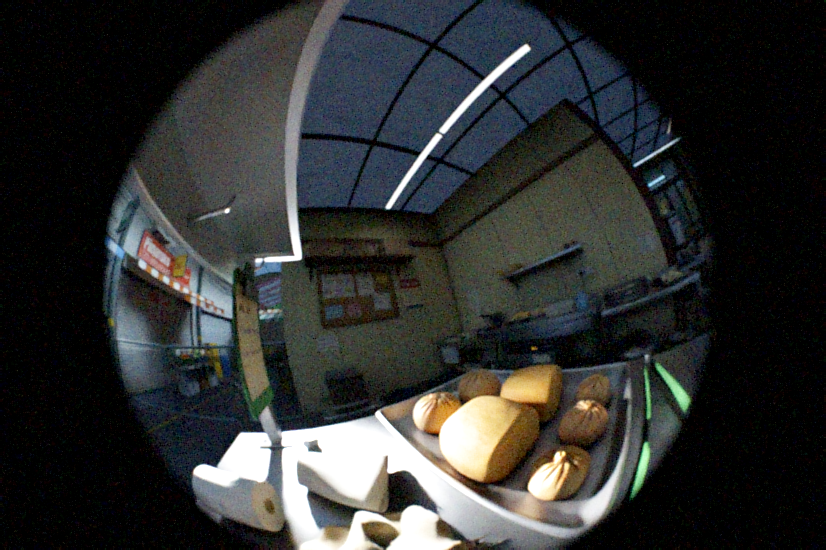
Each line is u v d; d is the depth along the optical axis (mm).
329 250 1713
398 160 1649
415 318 2226
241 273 157
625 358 497
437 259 2706
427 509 66
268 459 111
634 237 592
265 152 101
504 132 1341
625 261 707
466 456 105
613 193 681
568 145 902
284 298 1544
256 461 95
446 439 137
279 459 121
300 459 104
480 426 125
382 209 2423
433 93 886
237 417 762
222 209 80
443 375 2166
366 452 173
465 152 1667
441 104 1008
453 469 118
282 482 77
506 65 429
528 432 106
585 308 780
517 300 1759
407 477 118
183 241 55
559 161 1050
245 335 149
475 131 1349
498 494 63
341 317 1784
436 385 2073
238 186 118
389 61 540
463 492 69
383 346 1922
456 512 57
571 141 853
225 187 107
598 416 69
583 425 74
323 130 1016
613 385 108
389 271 2220
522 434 102
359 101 853
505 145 1538
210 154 60
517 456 90
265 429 158
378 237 2313
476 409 157
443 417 203
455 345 1950
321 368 1529
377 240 2267
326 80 569
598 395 101
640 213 482
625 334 690
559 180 1133
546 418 133
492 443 100
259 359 177
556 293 1356
